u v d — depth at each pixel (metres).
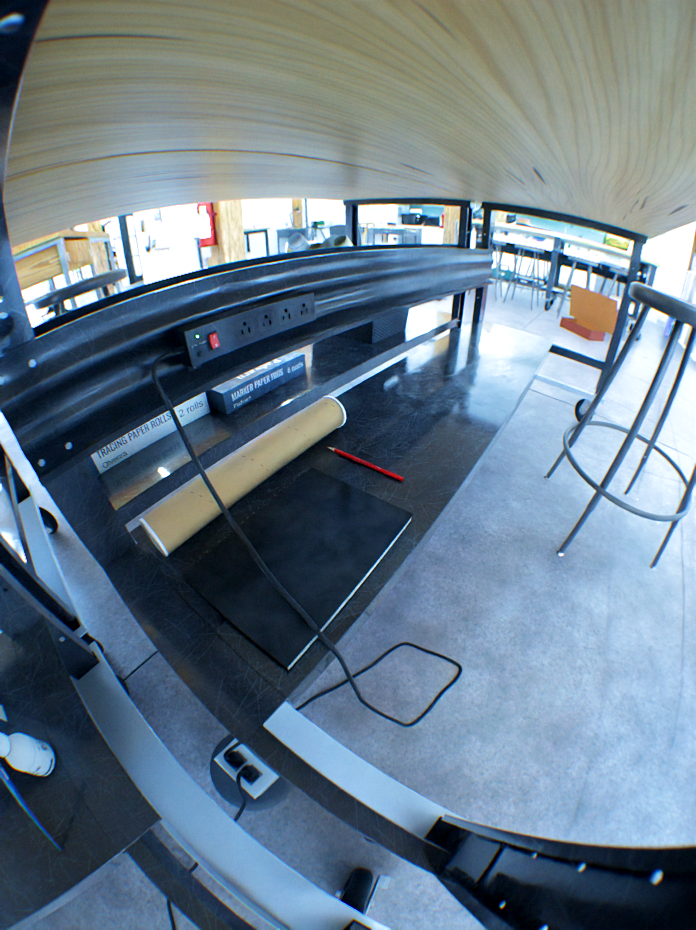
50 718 0.258
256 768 0.459
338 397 0.870
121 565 0.463
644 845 0.248
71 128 0.148
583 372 1.987
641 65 0.063
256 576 0.445
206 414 0.820
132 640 0.684
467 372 1.006
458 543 0.938
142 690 0.590
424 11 0.080
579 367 2.056
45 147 0.157
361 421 0.778
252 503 0.577
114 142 0.226
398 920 0.248
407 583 0.842
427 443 0.710
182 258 5.732
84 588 0.781
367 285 0.727
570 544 0.910
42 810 0.160
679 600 0.700
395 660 0.685
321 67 0.162
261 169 0.584
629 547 0.878
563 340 2.550
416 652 0.697
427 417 0.792
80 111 0.127
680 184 0.230
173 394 0.465
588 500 1.051
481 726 0.553
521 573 0.846
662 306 0.487
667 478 1.131
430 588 0.828
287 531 0.508
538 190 0.644
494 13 0.069
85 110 0.130
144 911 0.196
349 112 0.277
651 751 0.415
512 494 1.087
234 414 0.814
